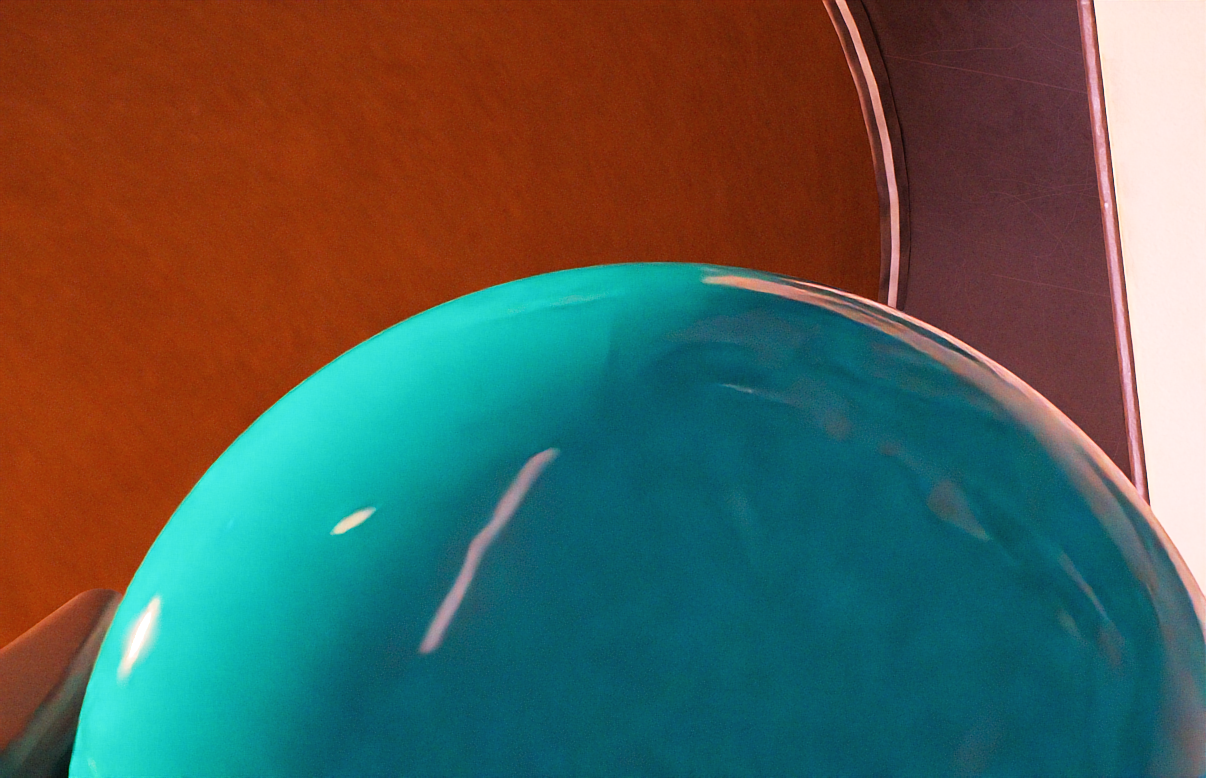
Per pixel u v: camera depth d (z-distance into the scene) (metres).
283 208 1.103
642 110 1.273
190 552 0.099
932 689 0.094
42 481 0.976
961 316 1.487
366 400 0.098
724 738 0.094
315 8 1.171
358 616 0.096
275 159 1.113
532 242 1.191
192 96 1.109
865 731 0.094
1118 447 1.489
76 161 1.062
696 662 0.094
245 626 0.097
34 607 0.952
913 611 0.094
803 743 0.094
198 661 0.097
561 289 0.099
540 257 1.192
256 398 1.053
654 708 0.094
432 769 0.095
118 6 1.125
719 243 1.301
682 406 0.096
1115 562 0.096
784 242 1.354
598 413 0.096
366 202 1.131
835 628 0.094
